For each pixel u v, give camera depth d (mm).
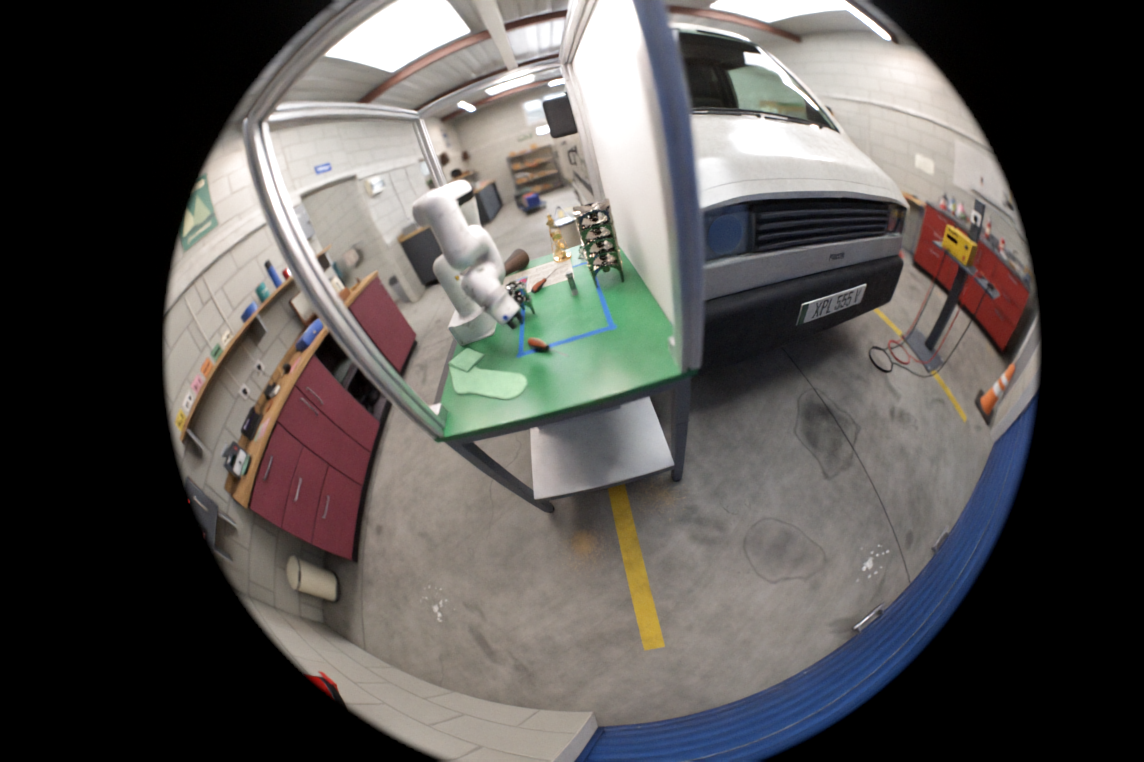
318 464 902
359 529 1034
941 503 404
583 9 251
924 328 1128
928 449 642
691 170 294
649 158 422
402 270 3044
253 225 639
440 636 616
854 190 621
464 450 634
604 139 671
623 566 866
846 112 1752
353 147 1783
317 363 1104
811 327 987
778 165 645
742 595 653
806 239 757
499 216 6063
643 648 583
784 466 984
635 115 385
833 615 410
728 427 1208
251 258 700
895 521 540
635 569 847
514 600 794
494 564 927
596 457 1021
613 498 1096
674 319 498
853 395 1080
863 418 970
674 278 433
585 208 757
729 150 677
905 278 1568
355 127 1700
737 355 1001
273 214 155
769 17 1115
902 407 886
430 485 1275
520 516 1098
